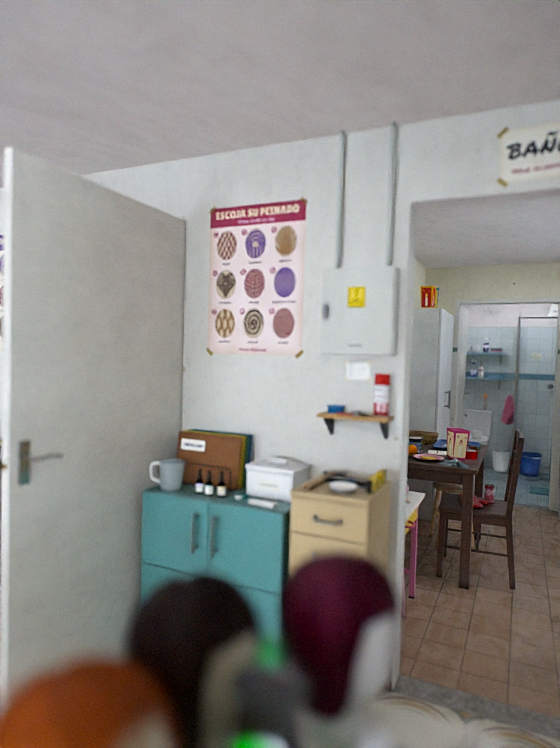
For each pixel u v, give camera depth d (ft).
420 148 6.990
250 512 6.845
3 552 5.823
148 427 7.901
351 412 7.230
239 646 2.482
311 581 2.882
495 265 17.045
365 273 7.005
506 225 12.118
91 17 4.994
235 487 7.678
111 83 6.211
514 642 8.684
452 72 5.767
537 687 7.494
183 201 8.582
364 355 7.372
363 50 5.403
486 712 6.928
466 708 6.996
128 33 5.228
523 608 9.898
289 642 2.899
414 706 7.006
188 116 7.017
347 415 7.107
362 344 7.044
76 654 6.774
